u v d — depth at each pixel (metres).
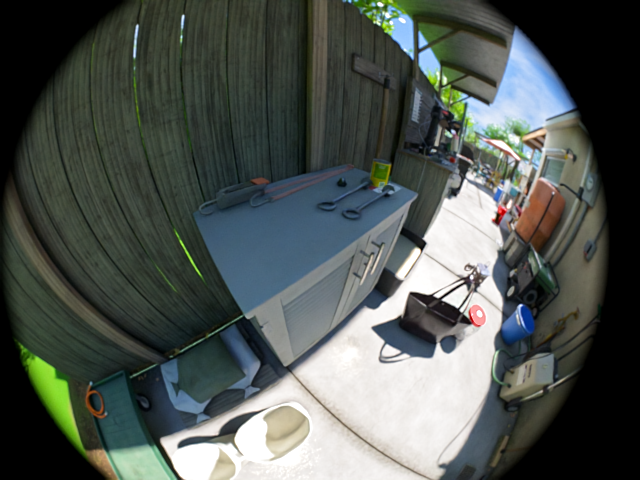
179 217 0.506
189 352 0.622
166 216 0.468
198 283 0.699
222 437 0.373
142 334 0.557
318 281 0.399
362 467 0.315
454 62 0.737
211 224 0.429
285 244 0.370
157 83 0.215
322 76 0.466
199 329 0.842
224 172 0.539
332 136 0.763
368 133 0.925
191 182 0.477
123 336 0.422
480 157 6.414
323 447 0.440
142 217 0.403
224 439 0.345
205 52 0.234
